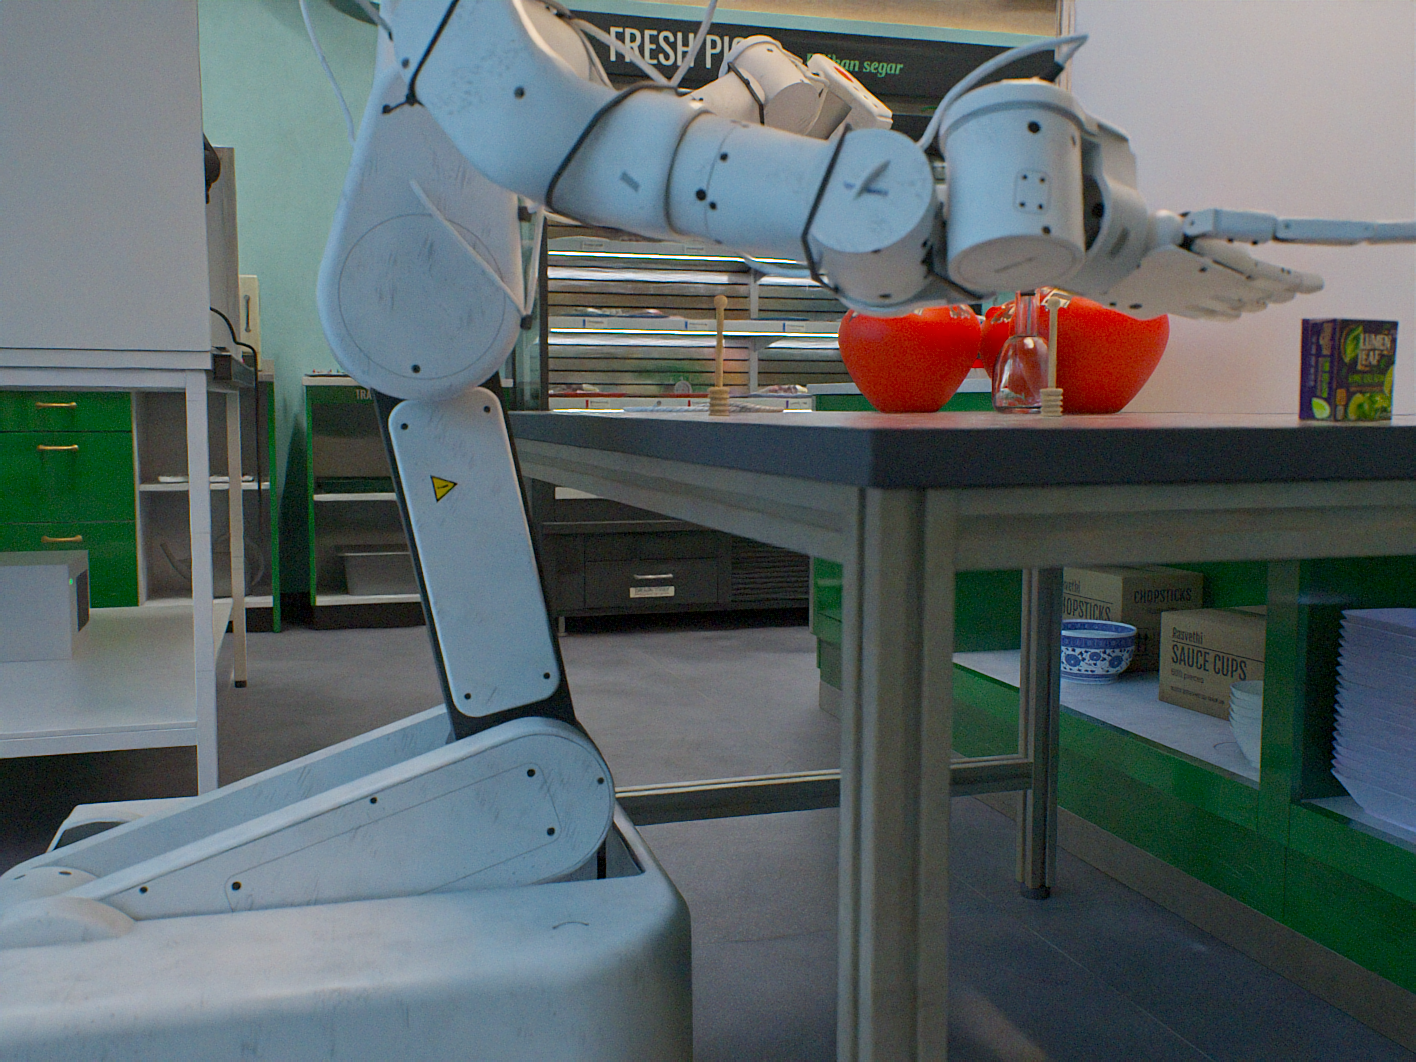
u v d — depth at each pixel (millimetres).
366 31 4925
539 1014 986
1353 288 1573
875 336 1753
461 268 1068
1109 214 796
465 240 1067
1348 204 1578
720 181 819
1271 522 806
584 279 5142
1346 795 1867
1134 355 1606
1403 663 1694
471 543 1143
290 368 4955
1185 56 1842
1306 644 1817
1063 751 2403
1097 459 743
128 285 2266
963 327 1756
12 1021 905
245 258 4879
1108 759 2233
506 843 1133
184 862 1071
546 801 1138
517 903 1095
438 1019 967
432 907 1087
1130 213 805
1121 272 818
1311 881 1830
